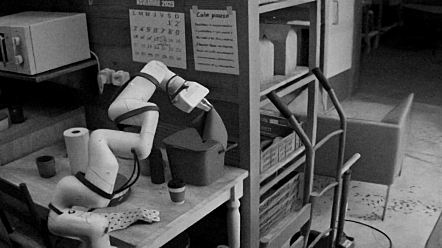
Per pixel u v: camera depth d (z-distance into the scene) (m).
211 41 2.036
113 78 2.373
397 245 2.737
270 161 2.506
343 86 4.968
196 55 2.107
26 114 2.563
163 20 2.124
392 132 2.725
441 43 7.835
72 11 2.415
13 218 2.474
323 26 4.802
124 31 2.277
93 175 1.378
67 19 2.242
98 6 2.303
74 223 1.338
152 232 1.758
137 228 1.784
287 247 2.782
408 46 7.576
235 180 2.131
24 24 2.111
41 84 2.802
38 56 2.165
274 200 2.689
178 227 1.941
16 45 2.138
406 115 2.903
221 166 2.123
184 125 2.312
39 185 2.100
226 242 2.486
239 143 2.180
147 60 2.268
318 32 2.454
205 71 2.121
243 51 1.974
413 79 5.849
